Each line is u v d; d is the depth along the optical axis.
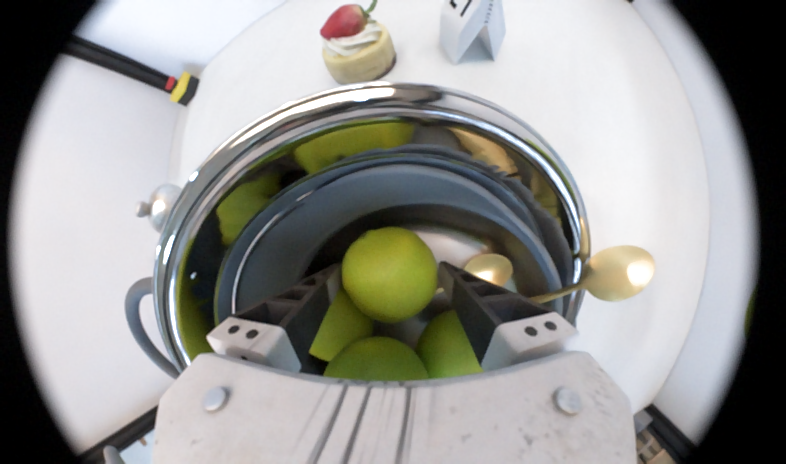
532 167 0.052
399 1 0.116
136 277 0.205
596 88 0.079
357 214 0.104
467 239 0.137
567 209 0.059
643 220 0.082
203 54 0.188
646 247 0.082
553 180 0.052
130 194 0.188
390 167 0.066
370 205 0.098
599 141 0.091
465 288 0.073
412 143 0.055
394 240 0.098
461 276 0.091
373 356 0.074
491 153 0.054
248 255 0.075
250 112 0.183
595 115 0.087
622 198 0.090
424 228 0.144
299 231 0.092
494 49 0.094
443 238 0.143
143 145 0.197
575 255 0.072
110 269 0.140
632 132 0.072
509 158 0.053
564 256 0.080
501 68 0.109
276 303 0.065
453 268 0.101
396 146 0.057
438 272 0.116
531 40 0.090
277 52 0.164
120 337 0.131
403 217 0.138
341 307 0.114
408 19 0.120
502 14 0.056
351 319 0.113
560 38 0.076
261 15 0.163
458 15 0.071
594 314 0.109
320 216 0.090
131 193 0.191
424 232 0.146
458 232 0.137
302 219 0.085
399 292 0.089
